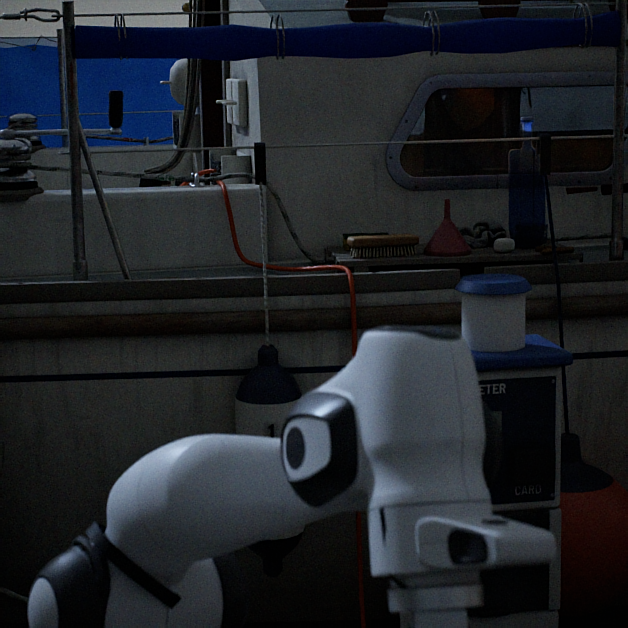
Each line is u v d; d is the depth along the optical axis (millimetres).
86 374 3124
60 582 1312
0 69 5386
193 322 3089
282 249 3488
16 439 3164
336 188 3510
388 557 983
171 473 1243
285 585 3414
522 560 945
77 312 3095
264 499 1236
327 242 3507
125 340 3112
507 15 3683
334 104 3507
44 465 3193
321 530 3311
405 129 3531
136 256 3395
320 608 3480
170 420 3166
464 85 3556
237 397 3059
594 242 3614
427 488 979
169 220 3395
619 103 3186
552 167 3612
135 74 5540
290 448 1078
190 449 1251
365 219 3523
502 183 3576
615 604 3583
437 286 3148
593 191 3621
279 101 3483
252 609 3477
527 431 2682
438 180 3547
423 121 3555
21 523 3269
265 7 3724
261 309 3115
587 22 3129
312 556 3355
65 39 3058
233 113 3786
